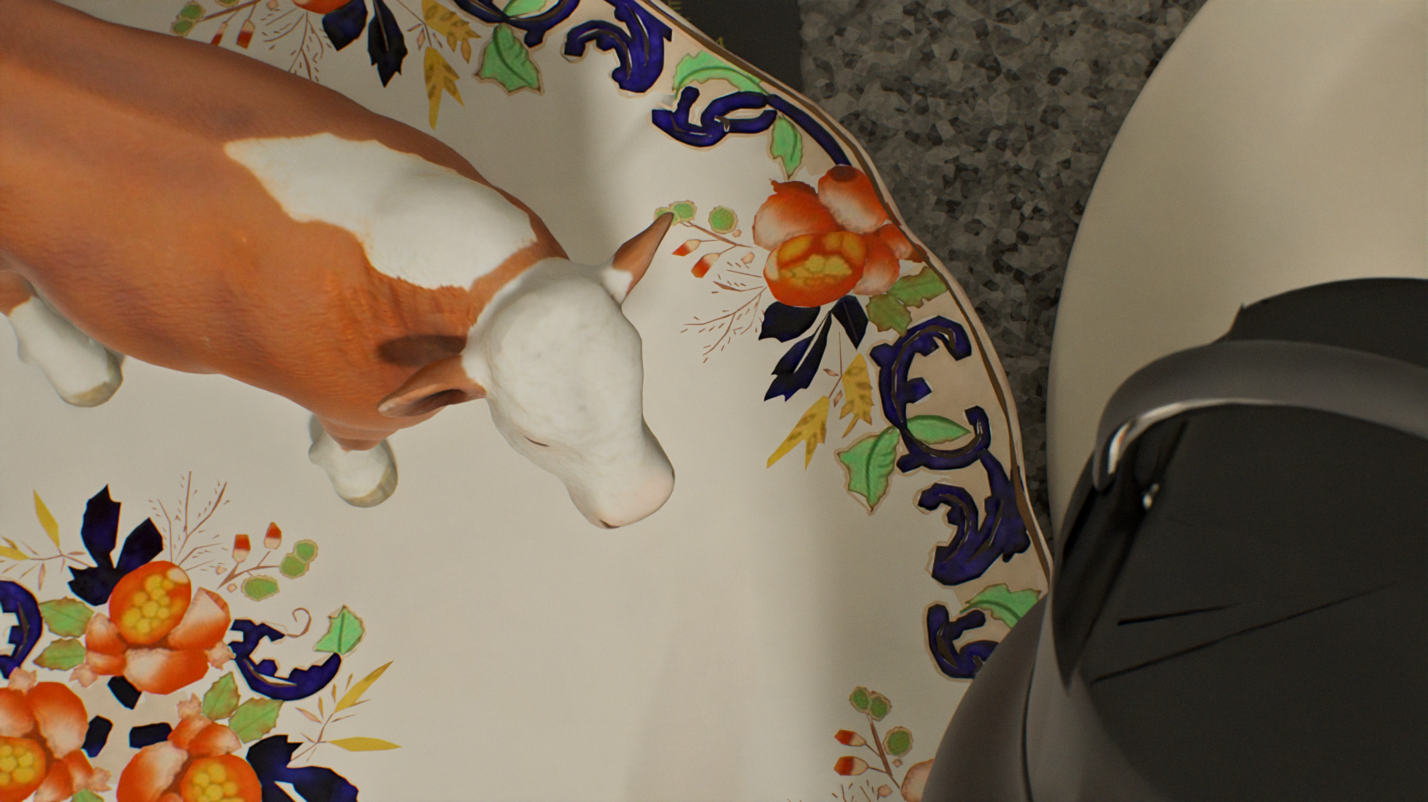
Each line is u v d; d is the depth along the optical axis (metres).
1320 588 0.265
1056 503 0.544
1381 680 0.261
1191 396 0.251
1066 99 0.579
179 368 0.506
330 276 0.480
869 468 0.530
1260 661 0.262
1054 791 0.282
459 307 0.475
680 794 0.519
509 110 0.559
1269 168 0.564
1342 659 0.262
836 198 0.546
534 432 0.470
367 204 0.479
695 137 0.553
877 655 0.518
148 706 0.530
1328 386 0.243
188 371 0.508
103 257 0.491
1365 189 0.554
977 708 0.318
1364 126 0.562
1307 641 0.263
